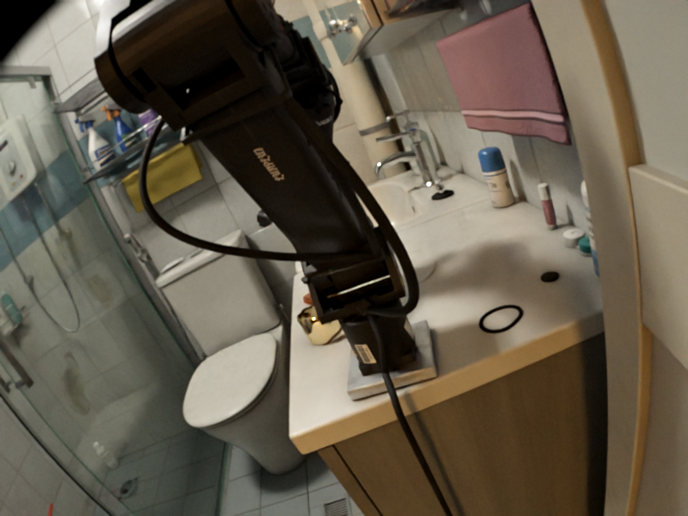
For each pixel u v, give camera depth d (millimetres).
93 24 999
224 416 1229
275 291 1790
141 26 129
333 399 433
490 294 490
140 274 1603
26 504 1319
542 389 441
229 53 156
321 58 1329
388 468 459
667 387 191
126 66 139
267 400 1336
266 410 1339
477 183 858
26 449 1460
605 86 129
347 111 1461
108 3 134
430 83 858
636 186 146
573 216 554
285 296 1811
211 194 1525
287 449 1527
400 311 304
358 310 391
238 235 1513
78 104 1146
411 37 794
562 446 498
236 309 1608
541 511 568
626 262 182
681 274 137
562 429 482
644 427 233
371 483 467
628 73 120
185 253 1623
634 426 235
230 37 146
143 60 139
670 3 74
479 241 616
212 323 1618
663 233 140
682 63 88
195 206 1534
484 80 464
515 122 446
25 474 1391
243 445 1410
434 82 829
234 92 178
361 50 784
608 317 230
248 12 138
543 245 543
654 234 147
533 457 497
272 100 182
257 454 1488
